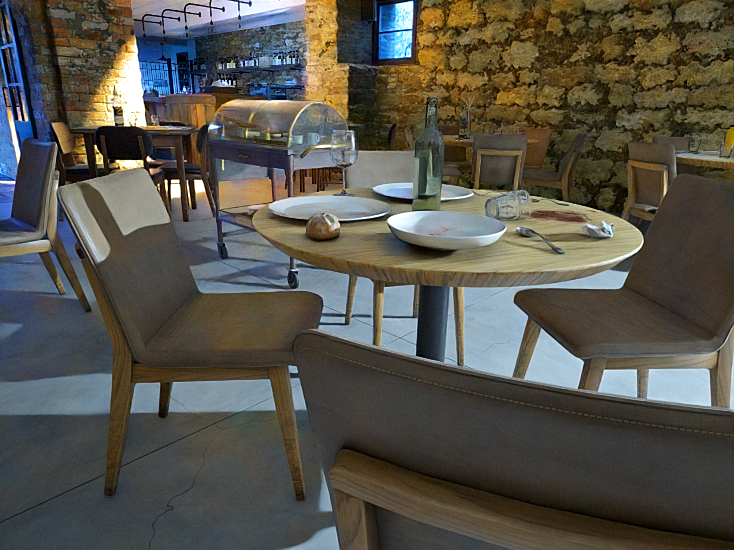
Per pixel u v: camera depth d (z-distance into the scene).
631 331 1.354
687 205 1.530
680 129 4.757
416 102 6.785
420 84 6.701
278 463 1.491
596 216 1.373
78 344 2.194
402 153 2.237
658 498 0.364
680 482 0.349
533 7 5.470
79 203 1.105
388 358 0.385
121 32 5.062
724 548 0.368
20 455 1.501
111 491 1.340
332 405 0.438
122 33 5.072
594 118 5.291
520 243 1.076
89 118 5.041
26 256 3.413
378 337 1.926
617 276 3.268
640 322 1.439
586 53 5.221
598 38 5.102
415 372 0.376
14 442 1.557
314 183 6.842
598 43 5.096
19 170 2.466
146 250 1.343
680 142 4.245
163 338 1.273
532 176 4.657
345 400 0.424
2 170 7.211
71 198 1.082
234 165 3.403
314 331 0.413
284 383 1.242
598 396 0.338
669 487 0.354
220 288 2.899
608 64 5.053
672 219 1.567
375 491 0.441
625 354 1.270
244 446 1.562
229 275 3.123
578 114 5.393
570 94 5.365
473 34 6.029
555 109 5.547
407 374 0.378
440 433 0.396
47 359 2.061
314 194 1.620
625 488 0.367
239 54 10.770
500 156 4.138
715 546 0.370
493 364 2.101
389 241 1.069
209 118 7.496
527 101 5.725
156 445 1.558
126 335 1.169
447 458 0.412
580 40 5.212
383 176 2.207
